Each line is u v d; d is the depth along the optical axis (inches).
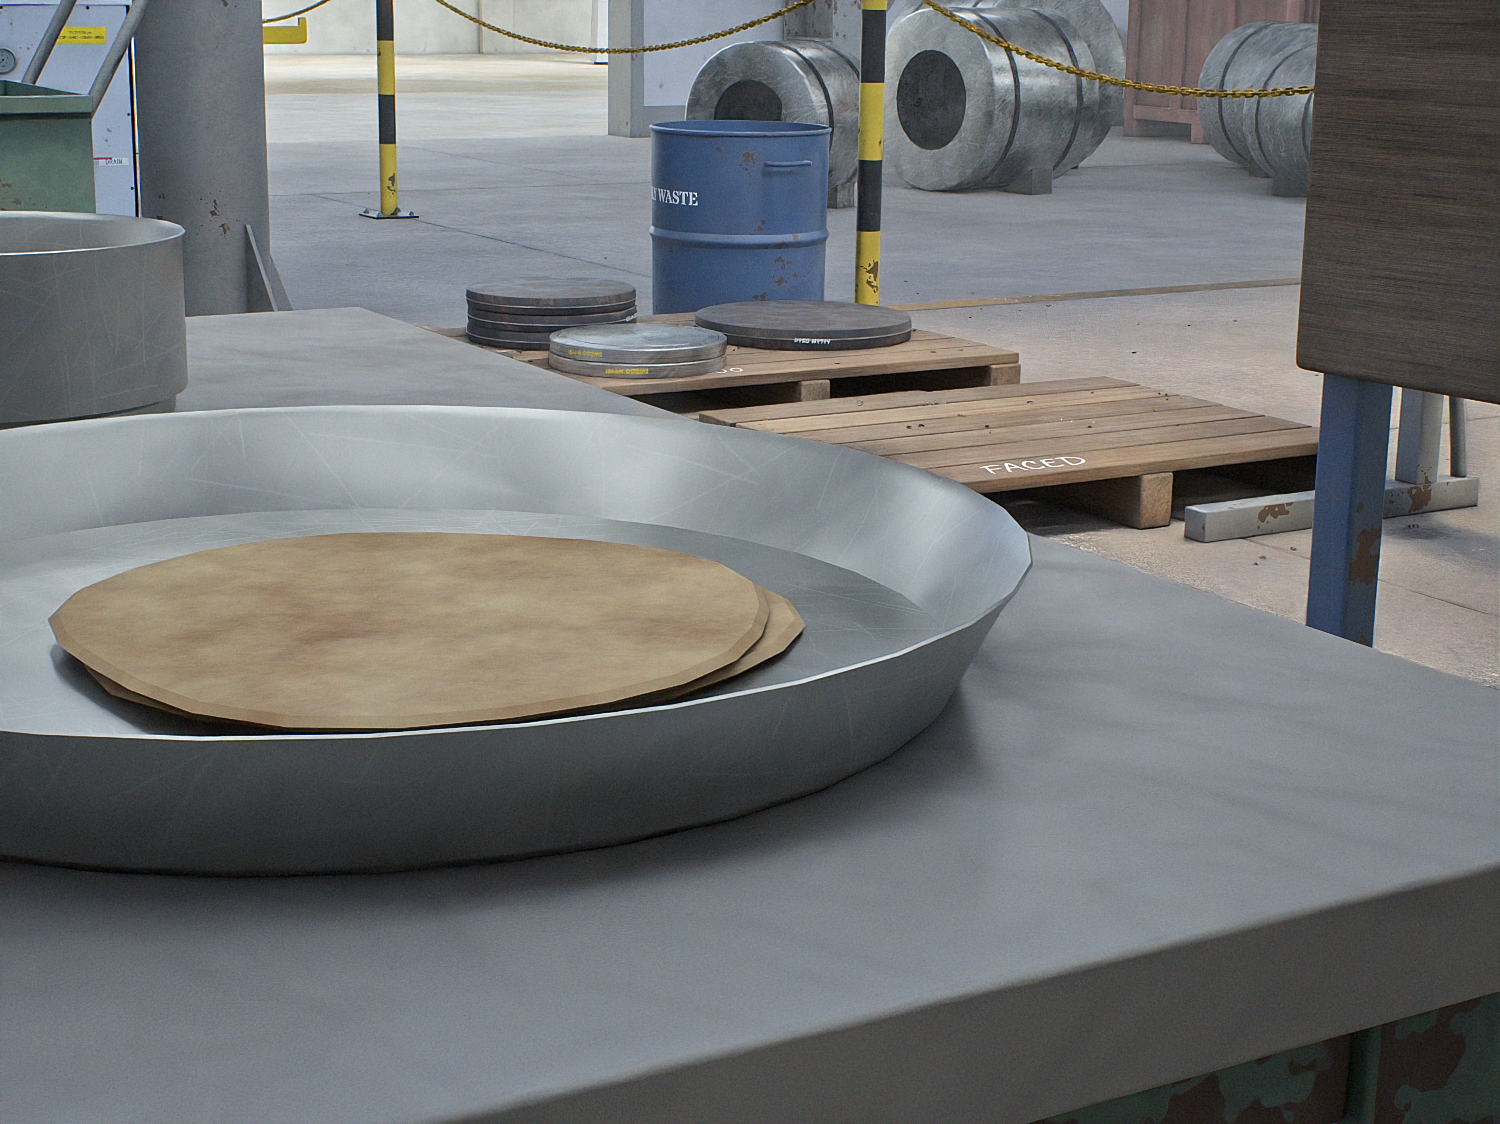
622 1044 12.82
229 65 201.23
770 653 19.34
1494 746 18.03
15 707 17.90
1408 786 17.11
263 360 34.56
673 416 30.74
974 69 370.48
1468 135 41.24
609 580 20.90
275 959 13.84
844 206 353.21
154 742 14.25
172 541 23.07
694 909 14.67
